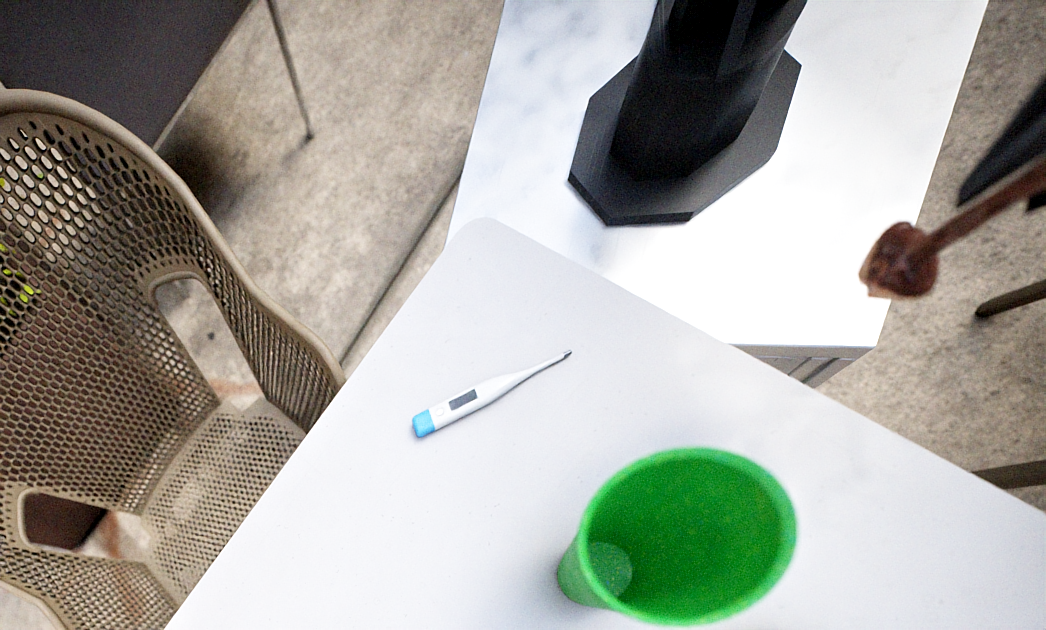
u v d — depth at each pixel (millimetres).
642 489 183
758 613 230
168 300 1296
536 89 433
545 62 431
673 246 392
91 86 818
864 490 216
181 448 719
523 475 270
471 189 454
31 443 574
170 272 500
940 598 206
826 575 220
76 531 1330
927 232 734
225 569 346
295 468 326
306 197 1141
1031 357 691
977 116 715
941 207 728
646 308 249
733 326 376
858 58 350
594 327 258
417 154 1039
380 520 302
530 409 269
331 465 315
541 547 266
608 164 403
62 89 800
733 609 151
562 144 425
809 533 223
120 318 537
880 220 345
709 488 168
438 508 288
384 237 1065
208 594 352
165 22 811
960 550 204
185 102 937
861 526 216
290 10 1163
